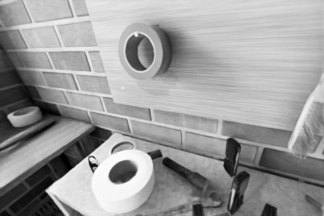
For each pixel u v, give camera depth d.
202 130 0.458
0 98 0.727
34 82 0.736
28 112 0.748
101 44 0.422
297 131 0.289
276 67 0.281
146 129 0.562
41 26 0.533
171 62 0.362
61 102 0.718
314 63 0.257
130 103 0.487
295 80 0.279
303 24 0.240
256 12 0.256
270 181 0.394
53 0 0.453
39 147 0.545
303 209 0.331
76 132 0.616
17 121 0.668
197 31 0.307
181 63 0.353
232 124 0.406
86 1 0.377
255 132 0.390
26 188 0.879
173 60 0.358
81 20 0.451
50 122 0.669
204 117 0.433
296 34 0.249
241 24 0.272
